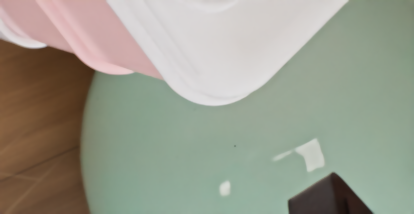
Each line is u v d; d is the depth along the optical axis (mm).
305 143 263
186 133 271
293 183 264
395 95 269
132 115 282
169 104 275
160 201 276
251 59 162
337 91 266
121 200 286
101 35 181
